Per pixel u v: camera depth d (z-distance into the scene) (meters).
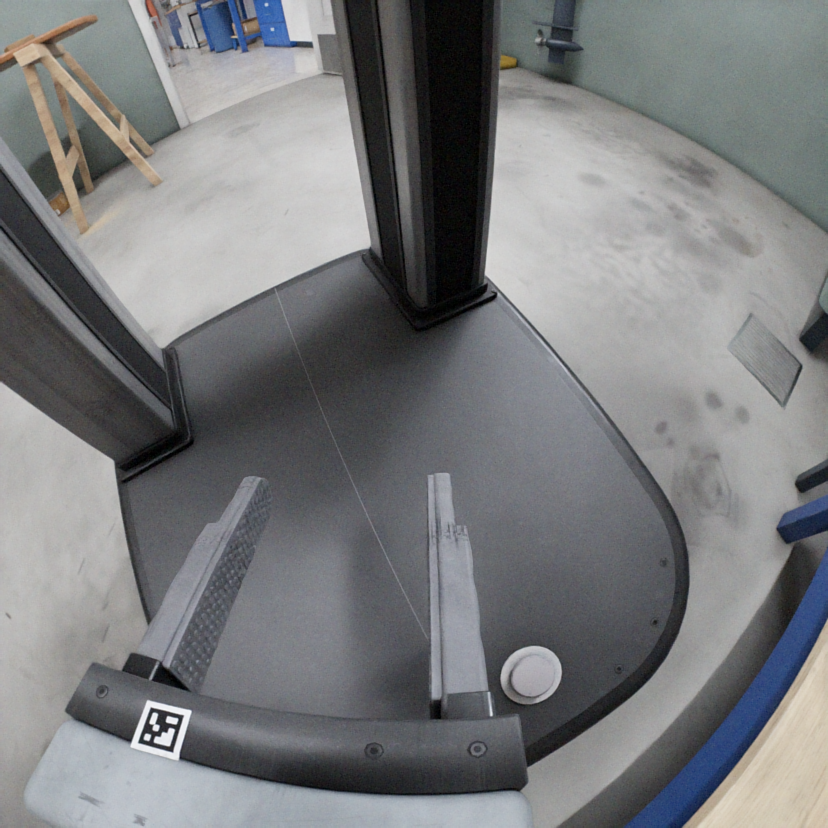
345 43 0.216
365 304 0.422
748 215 0.953
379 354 0.389
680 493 0.559
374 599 0.283
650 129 1.269
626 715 0.406
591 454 0.326
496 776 0.061
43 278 0.183
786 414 0.603
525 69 1.698
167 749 0.063
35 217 0.181
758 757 0.188
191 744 0.066
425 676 0.252
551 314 0.748
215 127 1.504
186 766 0.060
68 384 0.231
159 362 0.372
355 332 0.405
